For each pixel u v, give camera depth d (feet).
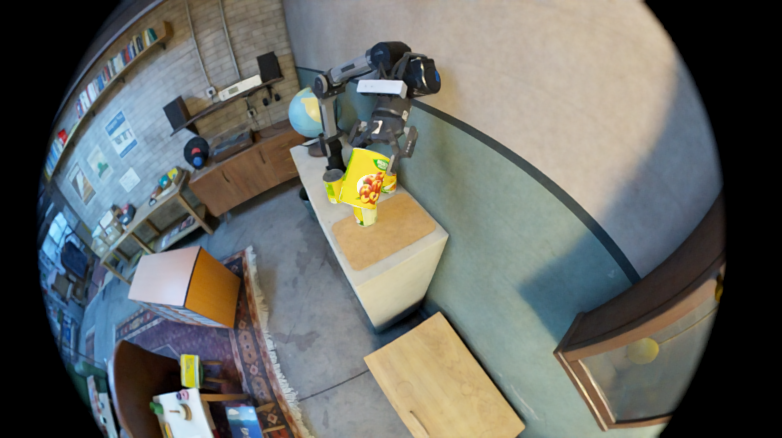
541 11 0.359
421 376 2.442
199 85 3.643
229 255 5.573
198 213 5.939
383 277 1.923
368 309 2.436
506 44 0.646
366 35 1.546
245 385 3.234
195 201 6.085
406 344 2.762
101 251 2.683
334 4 1.581
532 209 1.051
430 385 2.343
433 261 2.413
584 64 0.374
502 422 1.775
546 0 0.290
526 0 0.369
